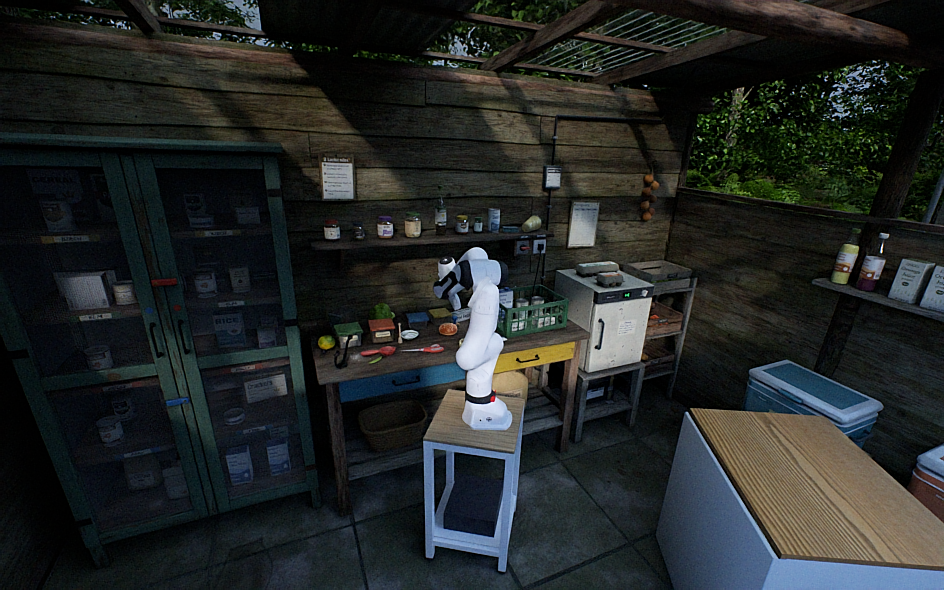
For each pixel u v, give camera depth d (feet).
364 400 9.222
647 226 10.891
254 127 6.776
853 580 4.339
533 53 6.974
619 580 6.707
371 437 7.845
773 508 4.800
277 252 5.964
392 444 8.034
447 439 6.029
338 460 7.158
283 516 7.525
